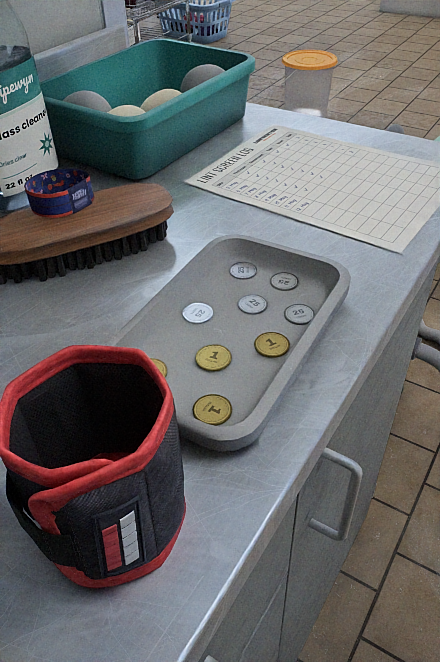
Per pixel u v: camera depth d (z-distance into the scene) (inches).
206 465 13.87
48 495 9.10
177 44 30.11
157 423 9.83
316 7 187.26
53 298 18.88
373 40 158.72
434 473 54.59
